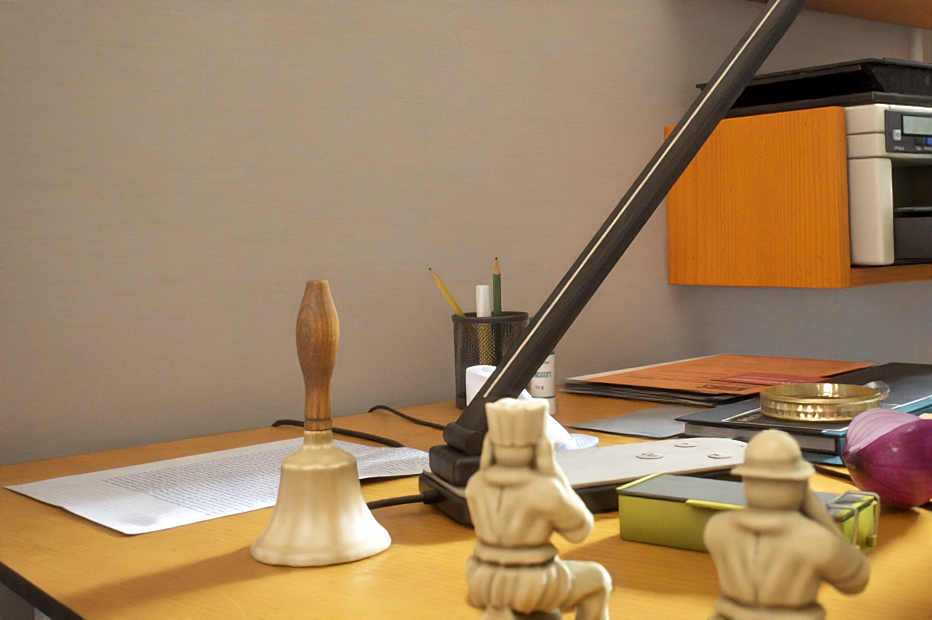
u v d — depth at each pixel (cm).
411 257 127.6
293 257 118.3
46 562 67.4
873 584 59.0
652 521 67.3
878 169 132.1
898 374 123.9
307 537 65.8
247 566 65.4
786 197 138.2
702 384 121.5
